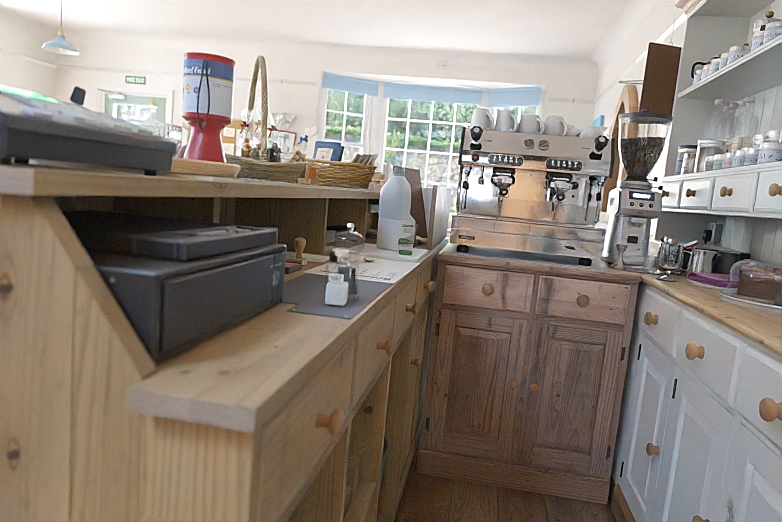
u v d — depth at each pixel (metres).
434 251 2.094
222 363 0.620
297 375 0.618
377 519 1.799
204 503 0.551
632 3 4.646
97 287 0.559
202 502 0.551
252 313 0.822
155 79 7.503
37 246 0.551
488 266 2.194
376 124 7.522
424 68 6.922
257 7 5.728
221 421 0.516
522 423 2.233
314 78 7.156
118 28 7.156
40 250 0.551
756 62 1.924
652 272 2.228
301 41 6.945
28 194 0.524
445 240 2.608
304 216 1.650
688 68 2.593
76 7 6.361
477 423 2.266
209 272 0.673
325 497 0.980
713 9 2.475
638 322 2.168
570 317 2.168
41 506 0.582
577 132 2.334
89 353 0.554
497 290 2.202
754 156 1.808
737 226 2.423
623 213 2.308
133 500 0.564
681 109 2.616
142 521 0.564
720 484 1.332
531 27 5.543
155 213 0.993
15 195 0.549
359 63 7.044
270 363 0.636
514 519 2.056
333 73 7.125
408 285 1.535
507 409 2.237
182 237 0.689
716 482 1.354
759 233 2.220
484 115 2.290
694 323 1.562
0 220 0.554
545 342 2.185
